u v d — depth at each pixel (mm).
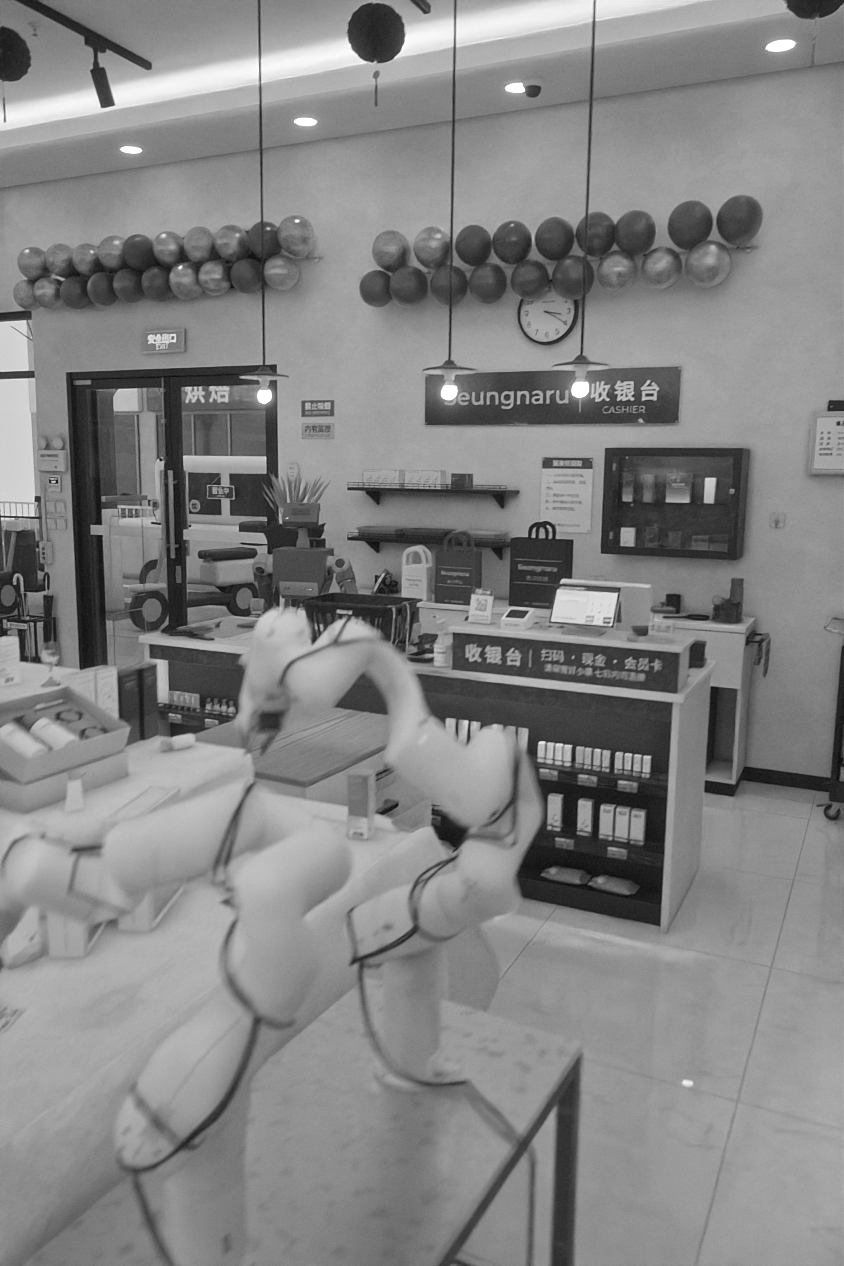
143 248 6314
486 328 5636
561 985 3226
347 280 5971
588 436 5470
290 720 3471
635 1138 2495
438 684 3851
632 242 4988
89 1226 1310
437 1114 1544
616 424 5394
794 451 5024
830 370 4899
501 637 3690
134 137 5917
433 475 5763
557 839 3725
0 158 6362
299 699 1300
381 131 5741
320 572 5251
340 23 4804
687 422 5231
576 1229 2196
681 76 4895
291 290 6147
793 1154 2444
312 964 1054
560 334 5436
